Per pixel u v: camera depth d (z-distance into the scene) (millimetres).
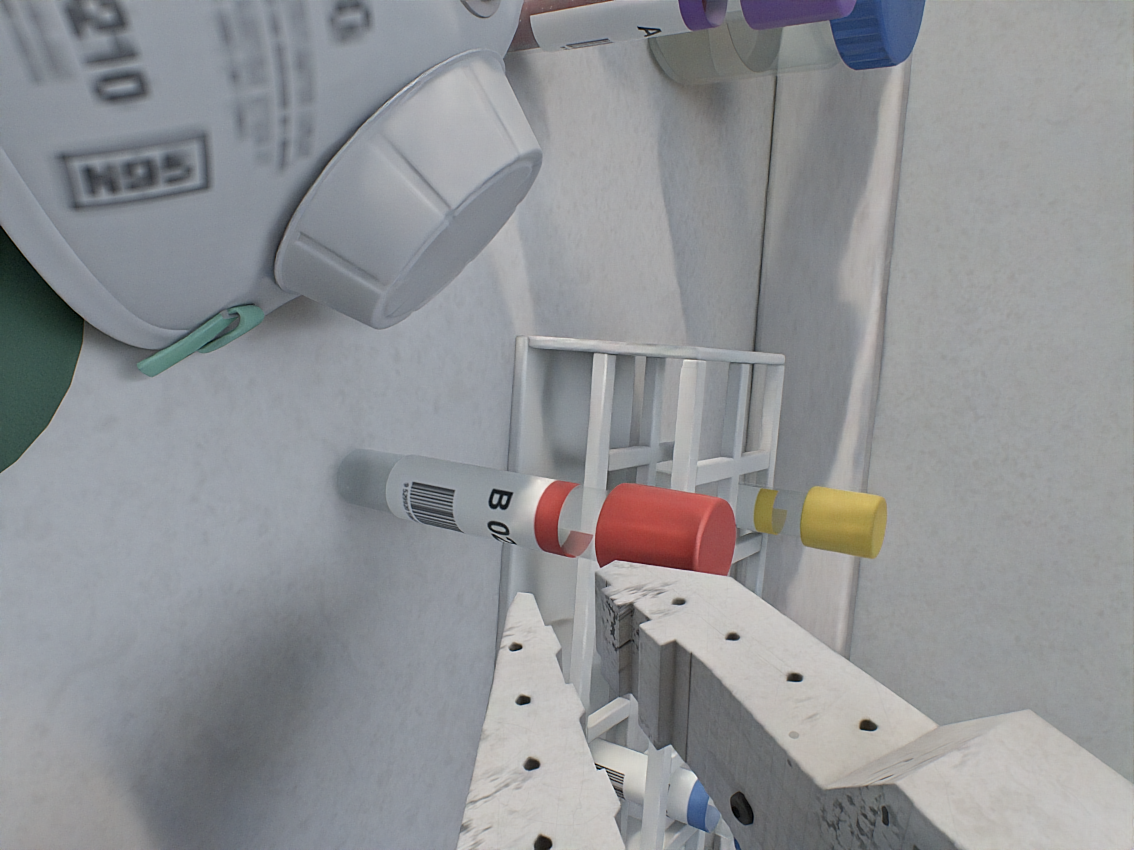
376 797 196
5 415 118
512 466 221
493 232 141
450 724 216
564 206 231
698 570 128
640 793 217
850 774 83
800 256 346
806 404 350
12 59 84
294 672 171
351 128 107
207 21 89
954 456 339
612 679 122
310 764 177
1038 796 70
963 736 78
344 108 104
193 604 149
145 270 107
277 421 160
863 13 220
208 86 93
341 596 179
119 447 135
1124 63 298
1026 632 331
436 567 204
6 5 81
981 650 340
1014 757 73
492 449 217
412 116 107
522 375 218
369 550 184
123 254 103
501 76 120
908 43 245
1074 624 321
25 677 127
